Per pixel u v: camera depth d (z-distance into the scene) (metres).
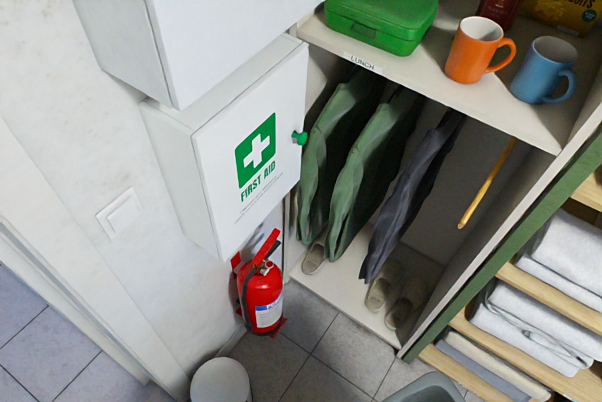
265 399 1.669
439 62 0.865
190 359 1.477
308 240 1.530
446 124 1.068
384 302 1.795
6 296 1.846
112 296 0.863
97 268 0.777
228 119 0.684
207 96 0.692
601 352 1.125
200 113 0.669
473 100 0.805
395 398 0.874
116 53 0.528
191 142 0.656
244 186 0.856
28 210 0.588
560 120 0.786
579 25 0.923
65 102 0.566
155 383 1.681
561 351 1.232
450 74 0.828
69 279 0.729
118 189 0.737
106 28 0.502
